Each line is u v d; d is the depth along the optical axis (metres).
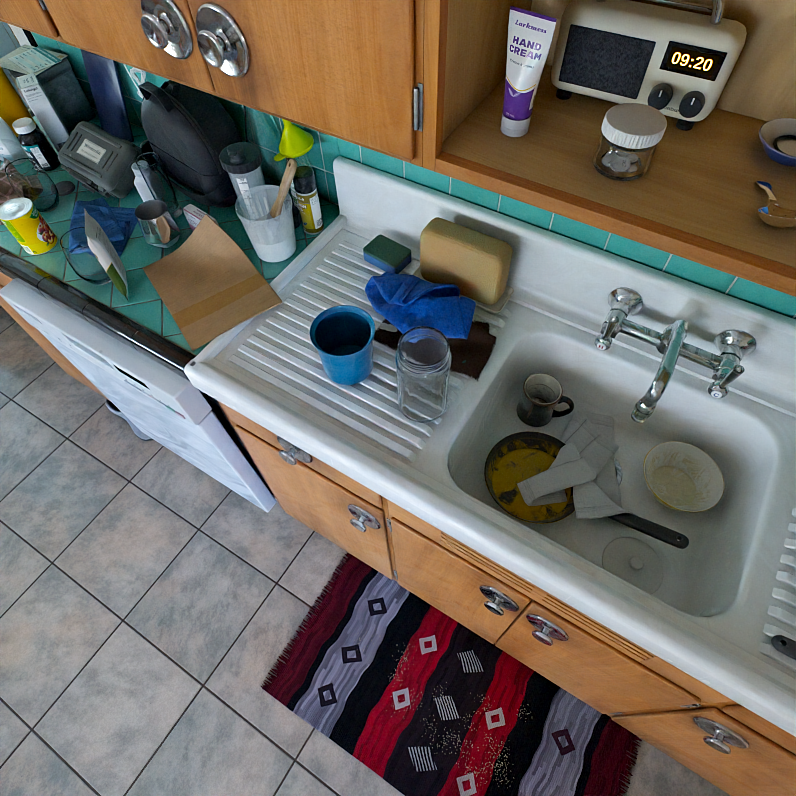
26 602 1.710
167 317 1.129
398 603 1.668
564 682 1.359
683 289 0.936
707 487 1.038
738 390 0.989
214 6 0.680
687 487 1.064
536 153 0.688
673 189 0.641
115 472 1.952
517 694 1.526
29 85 1.326
